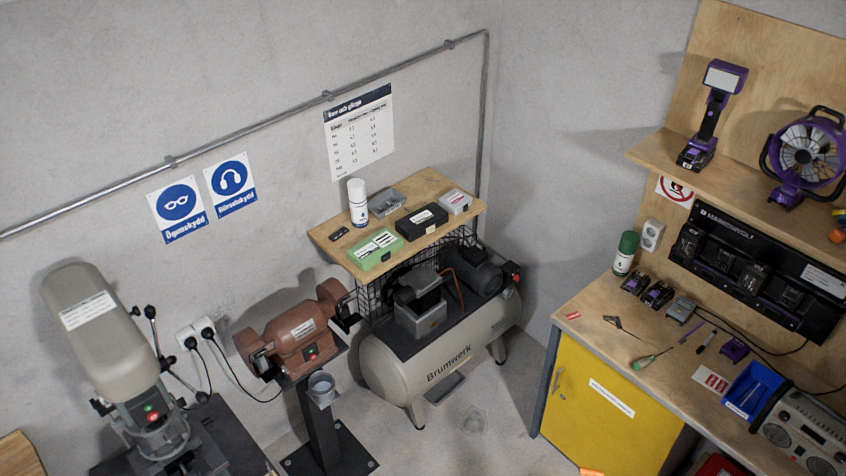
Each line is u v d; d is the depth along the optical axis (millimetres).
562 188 2628
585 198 2552
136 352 1451
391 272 2581
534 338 3340
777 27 1677
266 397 2696
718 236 2110
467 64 2450
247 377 2537
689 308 2252
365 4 1968
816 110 1609
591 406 2436
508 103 2637
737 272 2089
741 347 2133
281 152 2049
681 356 2152
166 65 1637
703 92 1927
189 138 1794
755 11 1707
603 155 2371
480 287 2738
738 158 1941
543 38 2327
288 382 2140
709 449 2693
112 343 1468
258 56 1807
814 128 1626
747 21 1729
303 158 2128
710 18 1803
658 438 2209
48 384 1906
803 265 1924
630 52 2072
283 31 1820
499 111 2703
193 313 2156
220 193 1965
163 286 2008
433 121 2491
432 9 2173
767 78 1760
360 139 2261
